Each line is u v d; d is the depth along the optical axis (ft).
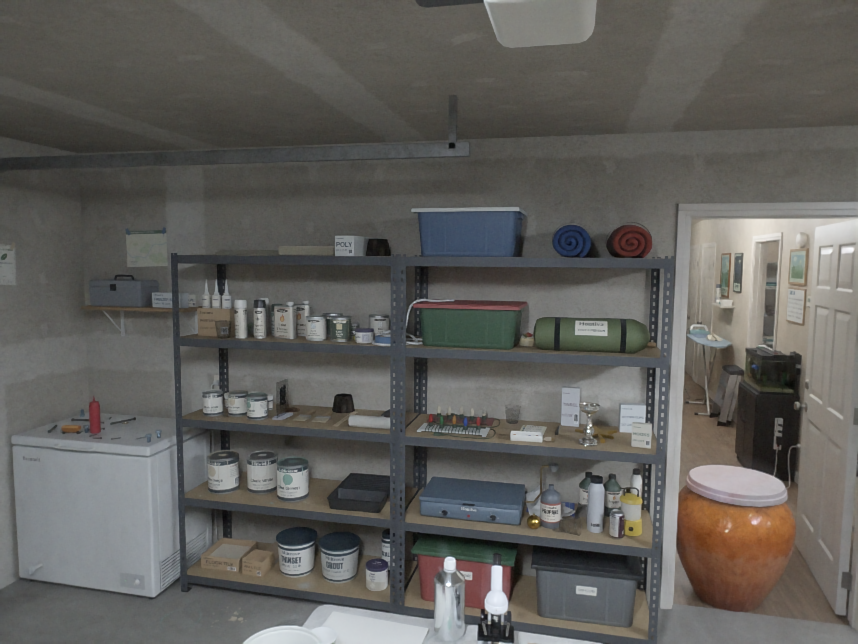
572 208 10.408
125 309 11.645
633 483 10.027
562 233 9.149
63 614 10.293
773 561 10.005
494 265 9.222
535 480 10.965
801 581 11.579
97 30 5.745
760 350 17.874
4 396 11.014
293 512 10.393
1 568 11.058
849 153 9.418
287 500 10.670
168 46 6.160
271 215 11.654
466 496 10.115
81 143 11.410
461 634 5.714
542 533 9.543
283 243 11.649
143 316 12.479
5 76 7.230
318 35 5.822
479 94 7.826
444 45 6.061
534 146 10.457
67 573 10.991
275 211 11.628
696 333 26.536
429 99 8.089
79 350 12.660
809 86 7.345
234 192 11.783
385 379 11.432
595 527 9.555
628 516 9.472
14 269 11.128
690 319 32.897
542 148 10.431
